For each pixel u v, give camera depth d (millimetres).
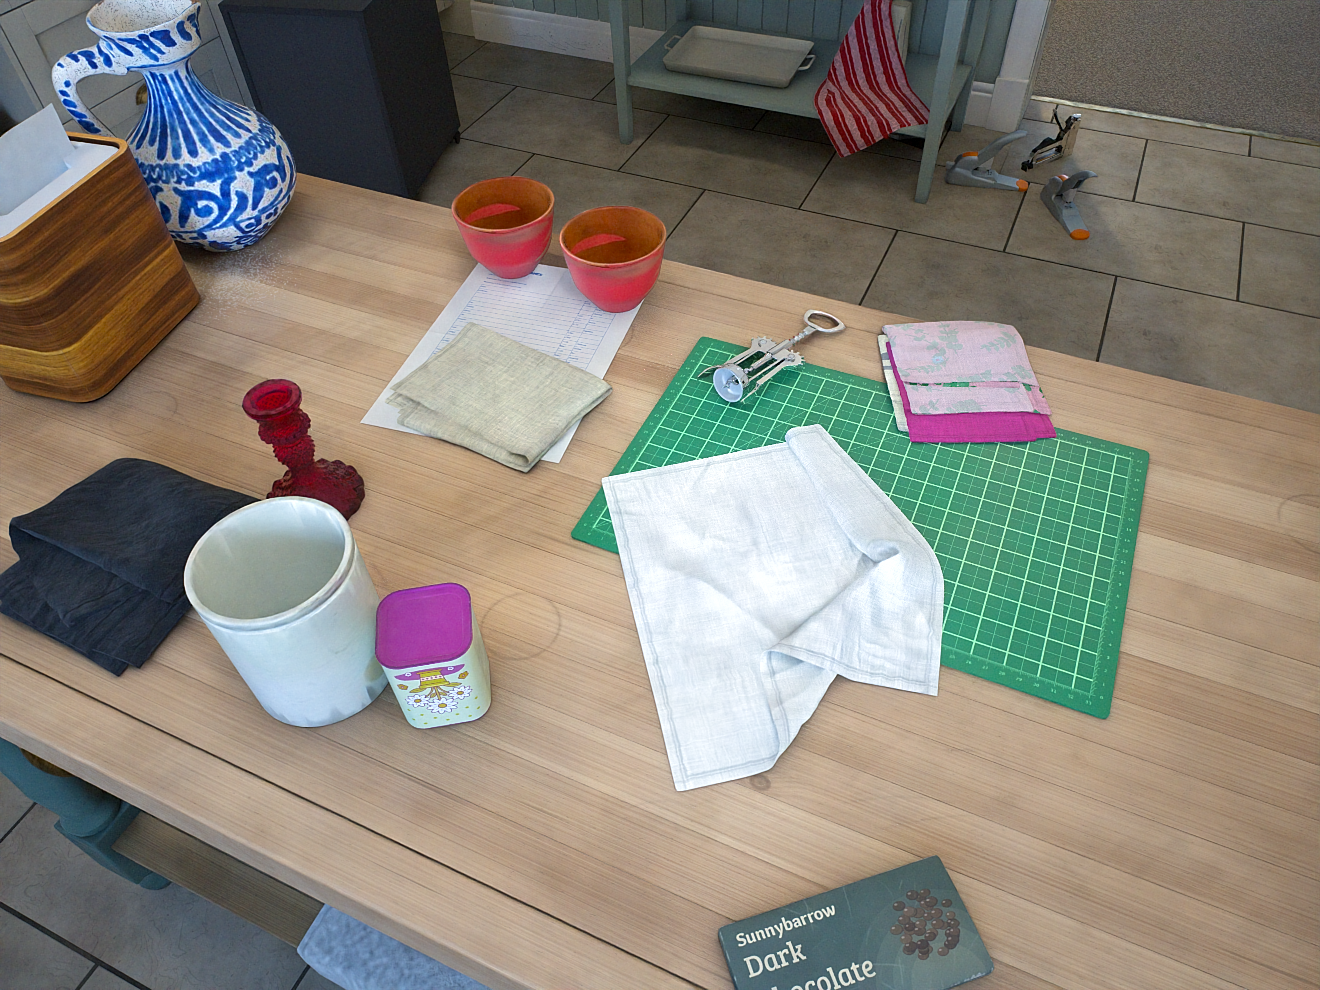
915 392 923
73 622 756
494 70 3542
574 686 731
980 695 716
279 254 1138
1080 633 747
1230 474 860
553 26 3557
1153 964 588
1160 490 850
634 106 3320
